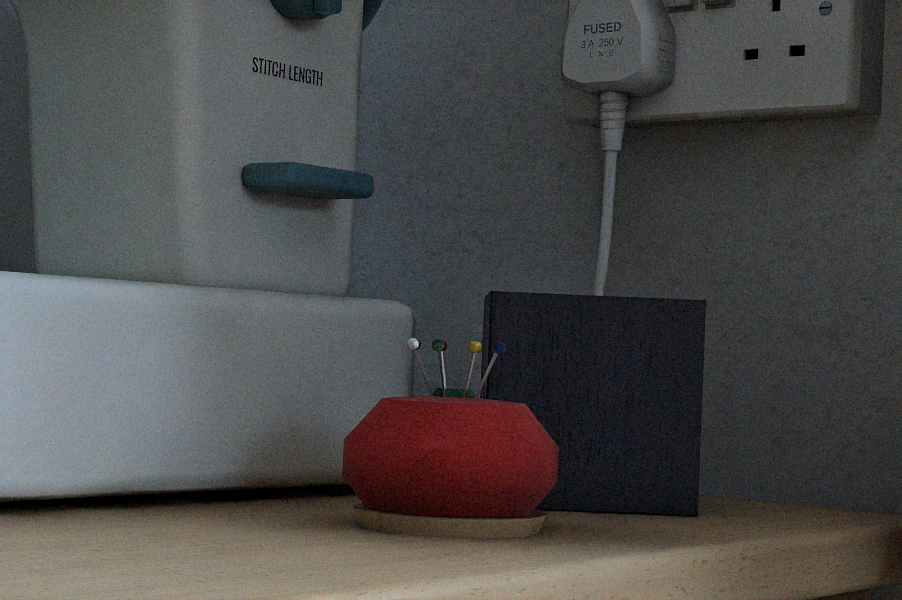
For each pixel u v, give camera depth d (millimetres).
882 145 771
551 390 671
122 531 536
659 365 671
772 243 801
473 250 905
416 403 569
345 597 429
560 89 877
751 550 587
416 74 934
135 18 682
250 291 657
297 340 668
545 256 878
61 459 580
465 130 912
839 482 776
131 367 603
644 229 843
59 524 549
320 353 678
